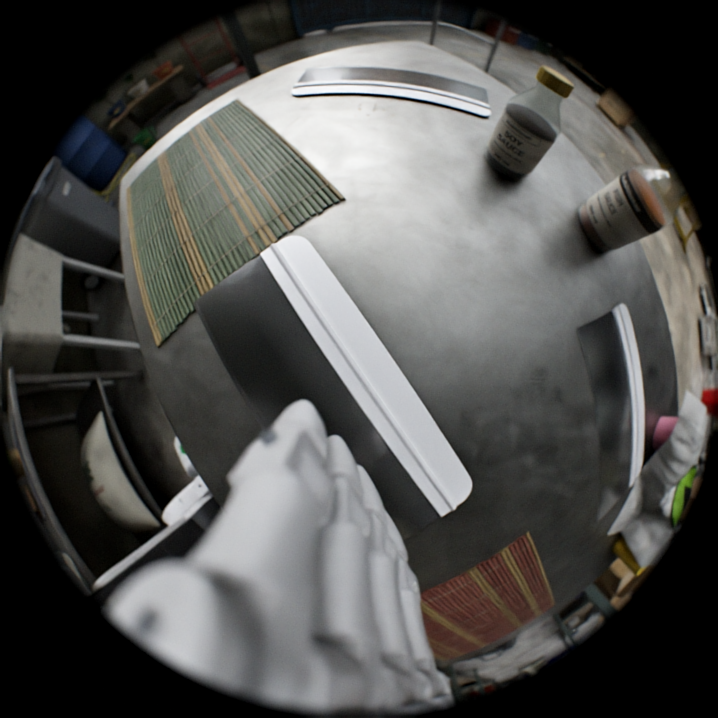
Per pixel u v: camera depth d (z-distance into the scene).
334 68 0.206
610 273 0.184
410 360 0.194
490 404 0.190
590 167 0.185
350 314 0.193
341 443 0.080
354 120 0.202
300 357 0.194
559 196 0.189
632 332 0.175
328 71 0.205
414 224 0.196
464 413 0.191
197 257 0.203
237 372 0.197
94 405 0.660
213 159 0.207
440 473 0.186
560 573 0.175
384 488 0.189
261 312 0.196
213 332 0.199
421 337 0.194
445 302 0.194
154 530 0.635
